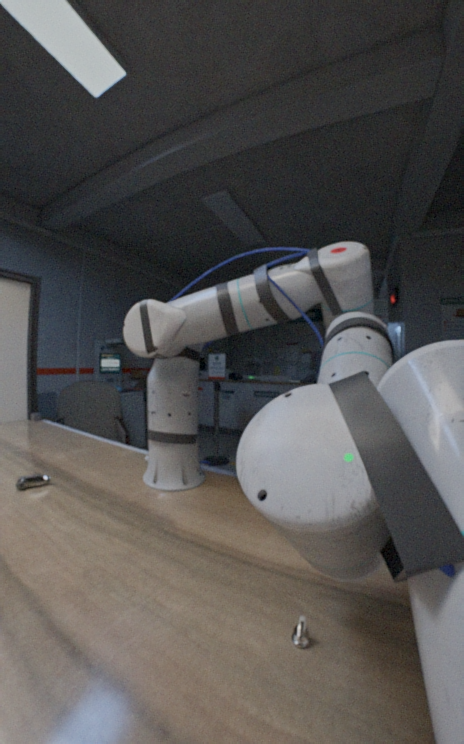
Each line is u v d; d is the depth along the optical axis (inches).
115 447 34.03
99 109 55.64
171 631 9.13
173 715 6.26
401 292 105.29
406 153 67.24
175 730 5.89
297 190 91.36
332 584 11.67
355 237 125.10
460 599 2.99
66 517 16.74
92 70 44.82
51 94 50.14
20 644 7.80
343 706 6.46
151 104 55.51
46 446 31.79
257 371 258.70
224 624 9.57
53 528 15.28
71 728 5.69
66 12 34.49
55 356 109.36
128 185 77.77
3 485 20.09
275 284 17.62
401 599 10.33
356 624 9.32
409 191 73.76
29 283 45.45
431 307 96.95
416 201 78.30
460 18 30.24
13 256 89.66
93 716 6.03
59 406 92.90
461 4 29.15
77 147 67.32
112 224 115.75
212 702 6.66
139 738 5.65
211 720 6.18
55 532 14.89
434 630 3.15
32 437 35.12
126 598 10.60
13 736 5.32
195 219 115.28
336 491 4.69
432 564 3.27
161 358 23.18
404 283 101.52
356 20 37.01
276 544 15.24
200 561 13.60
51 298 106.13
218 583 11.95
